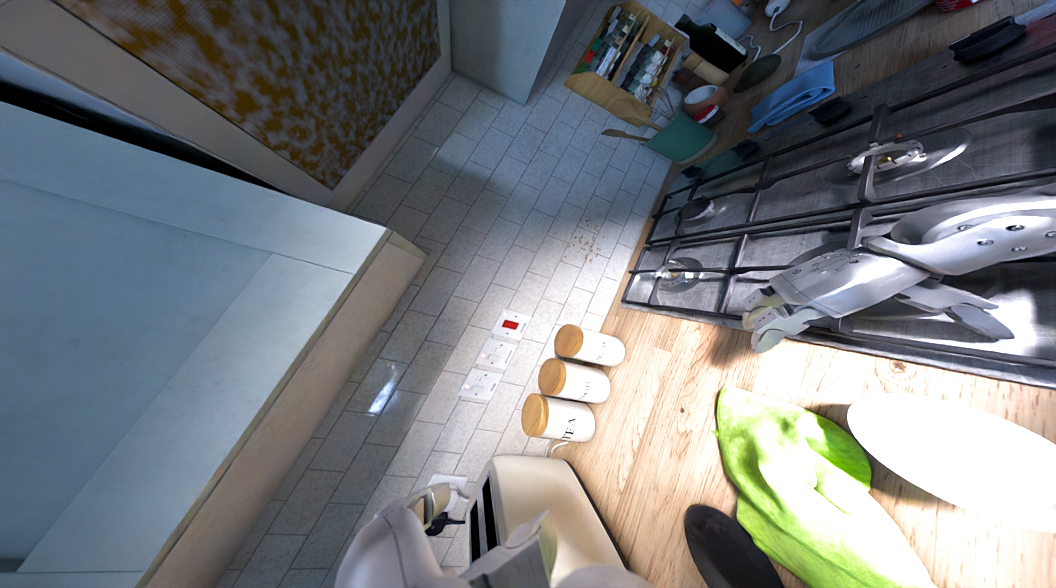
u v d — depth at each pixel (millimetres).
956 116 274
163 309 184
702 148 634
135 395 176
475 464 530
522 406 571
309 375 250
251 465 239
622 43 664
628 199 713
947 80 297
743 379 323
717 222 486
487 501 406
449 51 522
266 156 283
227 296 195
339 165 410
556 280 623
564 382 474
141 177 180
